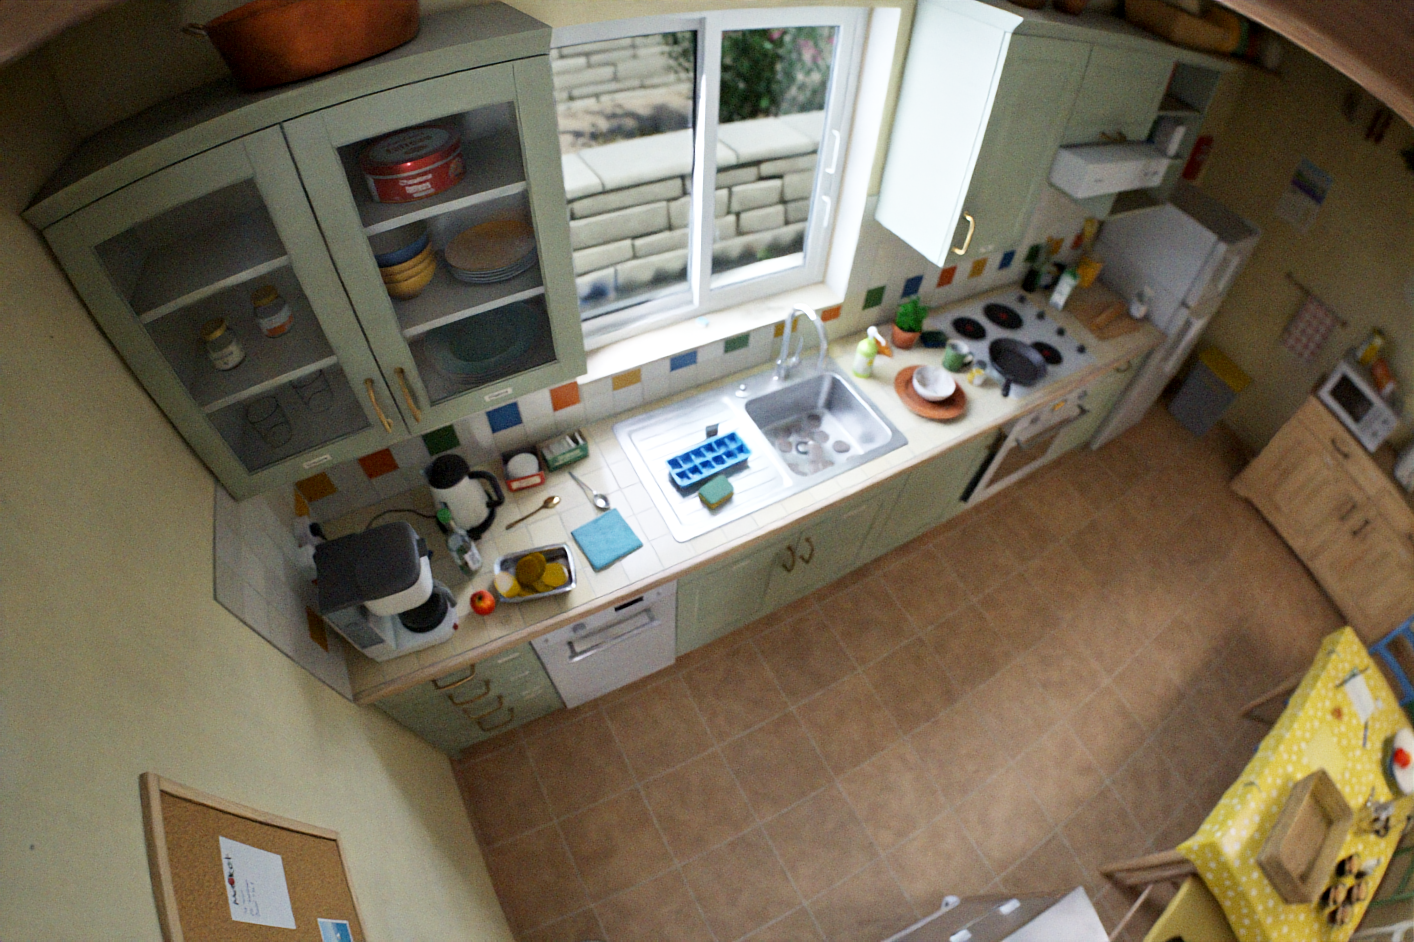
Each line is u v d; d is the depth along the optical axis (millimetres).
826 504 1769
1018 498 2876
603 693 2188
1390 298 1824
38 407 561
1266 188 2340
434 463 1590
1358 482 2061
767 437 2147
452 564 1644
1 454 468
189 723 693
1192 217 2038
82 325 705
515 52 788
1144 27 1435
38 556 497
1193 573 2553
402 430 1228
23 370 538
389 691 1421
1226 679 2181
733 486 1774
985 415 1996
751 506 1763
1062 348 2232
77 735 458
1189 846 1271
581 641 1755
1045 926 1076
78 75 653
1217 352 2957
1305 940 888
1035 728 2150
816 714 2244
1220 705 2107
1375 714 1289
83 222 627
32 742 383
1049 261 2543
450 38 760
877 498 2031
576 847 1938
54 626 489
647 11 1098
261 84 672
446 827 1642
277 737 937
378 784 1304
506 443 1861
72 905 324
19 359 532
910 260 2087
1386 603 1950
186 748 658
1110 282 2565
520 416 1806
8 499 466
